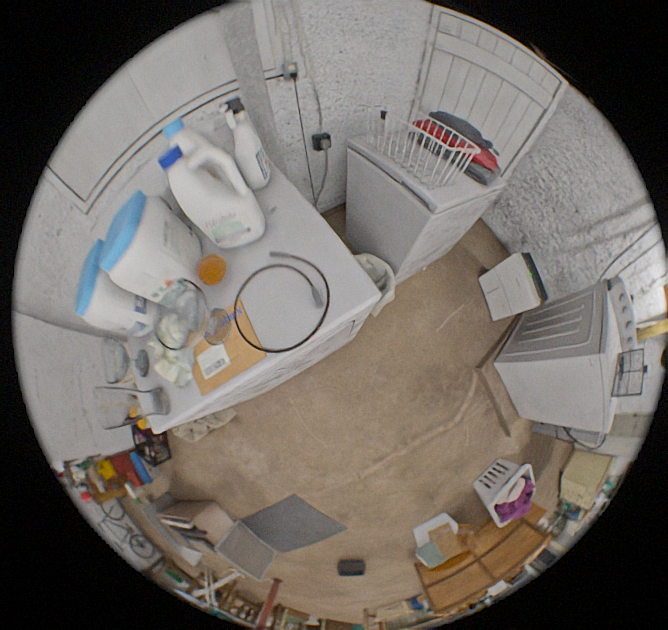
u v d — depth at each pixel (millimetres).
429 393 1123
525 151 584
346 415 1098
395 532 779
